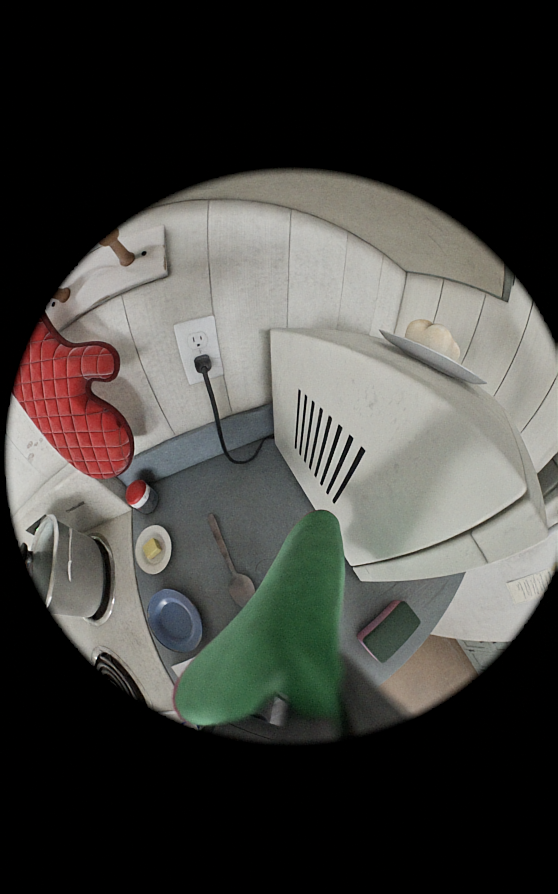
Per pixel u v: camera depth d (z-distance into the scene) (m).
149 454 0.260
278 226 0.090
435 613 0.133
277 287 0.188
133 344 0.136
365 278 0.215
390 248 0.124
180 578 0.188
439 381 0.083
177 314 0.149
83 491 0.147
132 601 0.130
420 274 0.179
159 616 0.127
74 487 0.127
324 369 0.133
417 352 0.113
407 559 0.102
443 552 0.068
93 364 0.067
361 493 0.145
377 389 0.092
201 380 0.246
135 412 0.207
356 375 0.103
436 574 0.072
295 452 0.277
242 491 0.315
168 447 0.280
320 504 0.250
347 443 0.142
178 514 0.267
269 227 0.088
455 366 0.088
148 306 0.111
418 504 0.086
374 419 0.104
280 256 0.141
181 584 0.181
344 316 0.286
